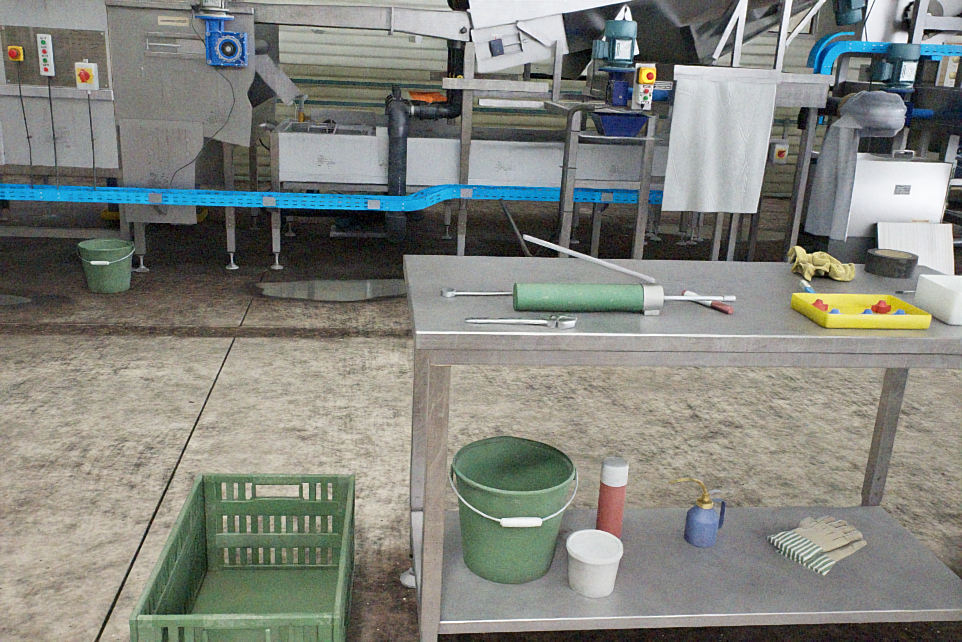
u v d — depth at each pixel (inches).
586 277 79.06
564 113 185.34
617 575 80.31
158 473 112.65
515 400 141.44
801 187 204.67
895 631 88.81
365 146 209.03
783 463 124.20
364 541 99.65
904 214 204.86
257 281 201.97
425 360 84.82
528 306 67.07
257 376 146.03
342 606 74.21
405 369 152.43
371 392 141.75
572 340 63.40
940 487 119.60
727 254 207.70
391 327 174.44
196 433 124.31
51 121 192.77
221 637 82.10
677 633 86.64
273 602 87.46
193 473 113.07
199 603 86.79
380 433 127.15
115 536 98.35
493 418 134.19
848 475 121.63
